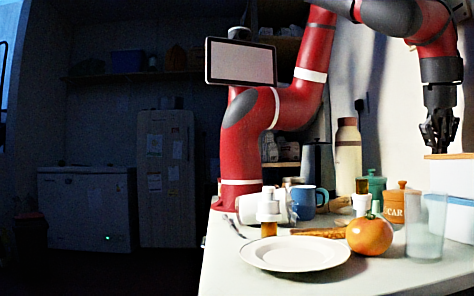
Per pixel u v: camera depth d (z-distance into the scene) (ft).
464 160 1.279
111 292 5.580
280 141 5.824
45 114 8.728
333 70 4.238
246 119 2.662
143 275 6.701
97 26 10.423
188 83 10.591
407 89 2.436
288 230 1.946
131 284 6.100
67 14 9.368
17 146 7.169
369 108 3.201
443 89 1.530
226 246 1.606
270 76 3.100
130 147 10.342
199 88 10.612
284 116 2.720
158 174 8.329
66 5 8.726
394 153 2.702
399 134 2.607
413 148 2.382
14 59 7.123
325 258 1.284
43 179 7.880
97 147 10.248
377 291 0.915
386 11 1.360
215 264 1.309
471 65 1.618
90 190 7.985
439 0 1.390
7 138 7.024
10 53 10.089
